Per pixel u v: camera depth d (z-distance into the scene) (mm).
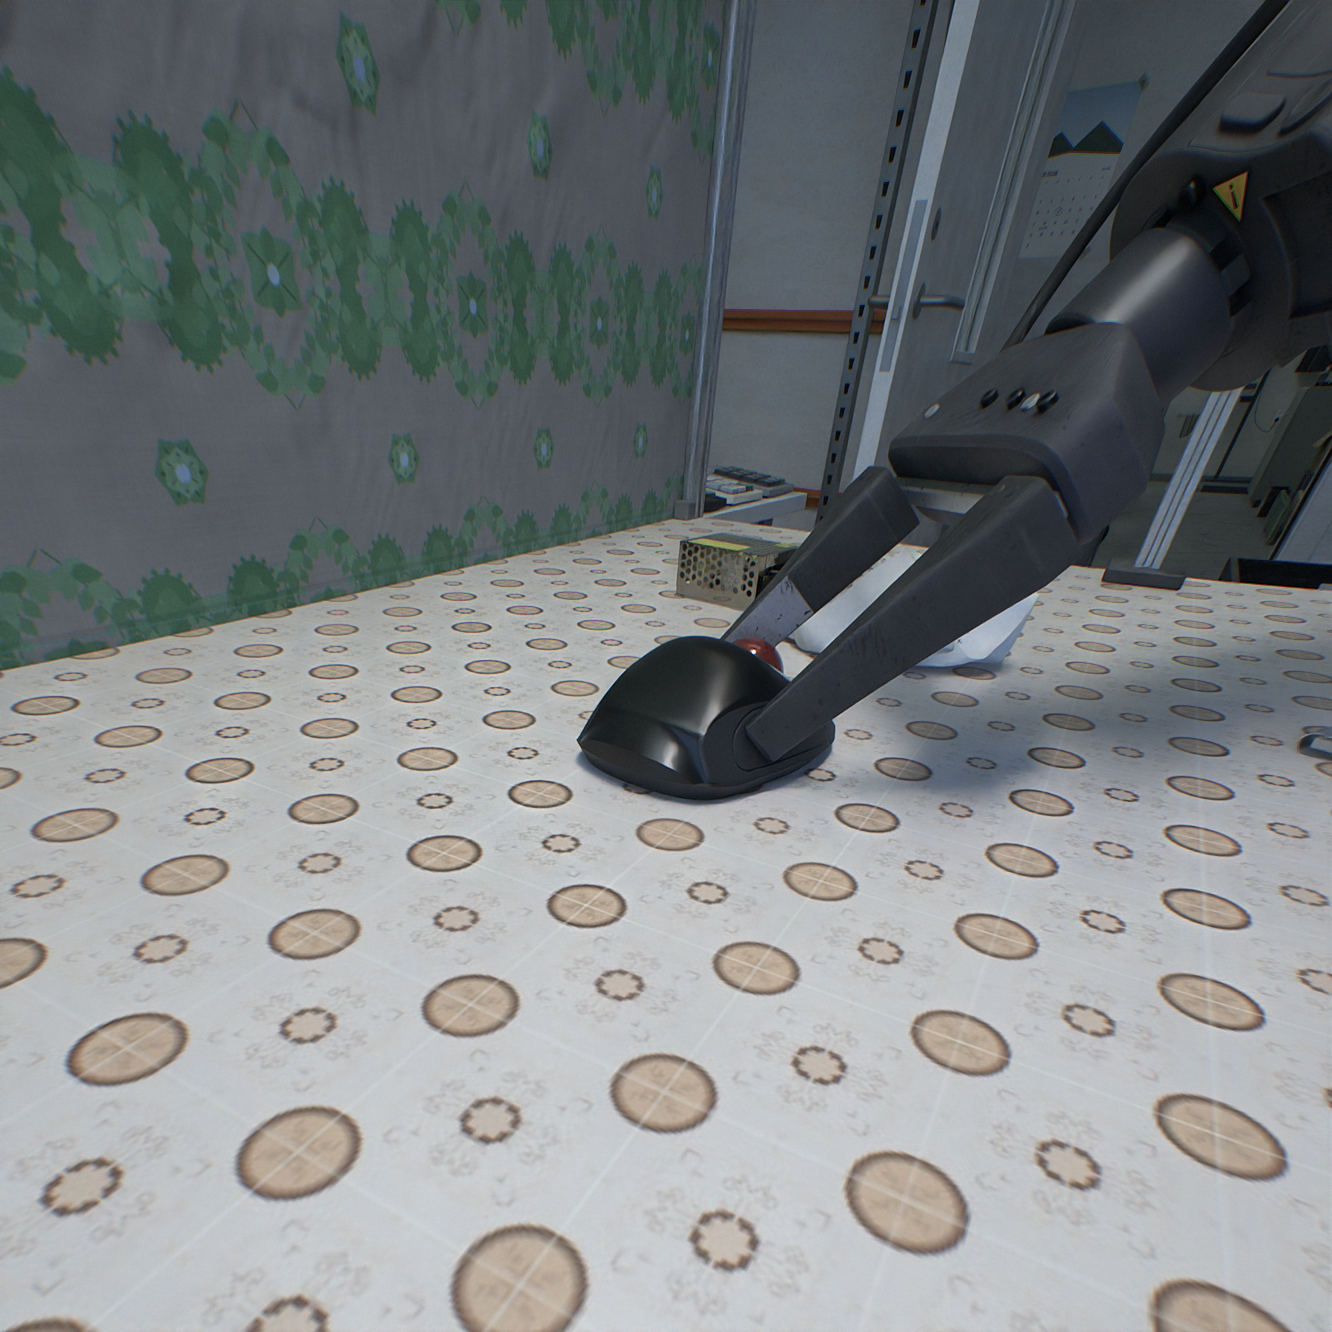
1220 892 270
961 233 1701
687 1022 204
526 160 557
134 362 392
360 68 445
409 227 495
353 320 481
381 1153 165
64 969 208
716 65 705
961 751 365
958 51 1414
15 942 216
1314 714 426
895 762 350
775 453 2666
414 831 278
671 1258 149
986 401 290
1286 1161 176
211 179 399
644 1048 195
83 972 207
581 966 220
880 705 411
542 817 291
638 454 789
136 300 386
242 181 410
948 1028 207
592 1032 199
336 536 518
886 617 275
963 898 260
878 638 280
